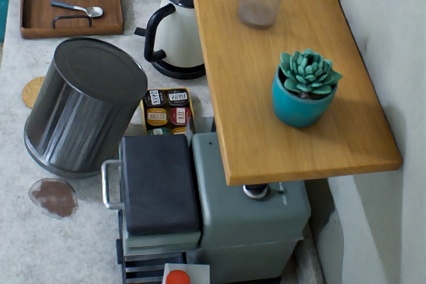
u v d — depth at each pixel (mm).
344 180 1013
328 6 1020
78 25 1586
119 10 1614
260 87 872
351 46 960
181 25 1433
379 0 890
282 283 1177
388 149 825
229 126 815
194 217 946
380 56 887
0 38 2467
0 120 1348
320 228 1120
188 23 1429
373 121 857
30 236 1164
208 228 953
